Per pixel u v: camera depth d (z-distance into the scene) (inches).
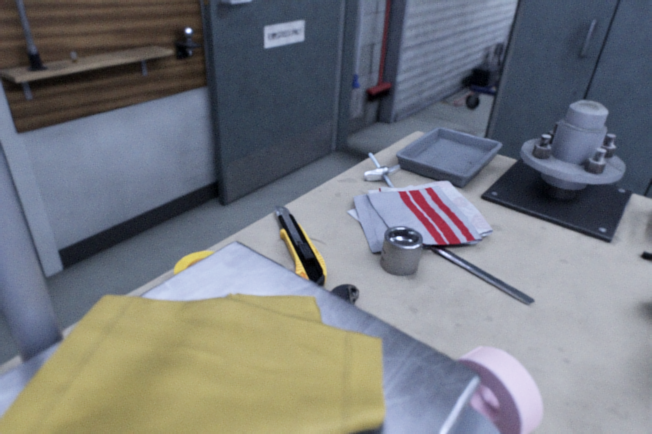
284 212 25.17
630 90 64.87
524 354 17.91
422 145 33.87
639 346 18.57
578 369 17.42
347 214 26.06
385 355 12.19
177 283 14.23
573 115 25.94
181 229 90.29
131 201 84.56
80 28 66.88
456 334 18.63
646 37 61.61
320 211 26.20
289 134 106.77
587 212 26.86
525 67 71.87
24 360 12.67
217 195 101.39
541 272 22.35
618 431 15.32
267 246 23.11
